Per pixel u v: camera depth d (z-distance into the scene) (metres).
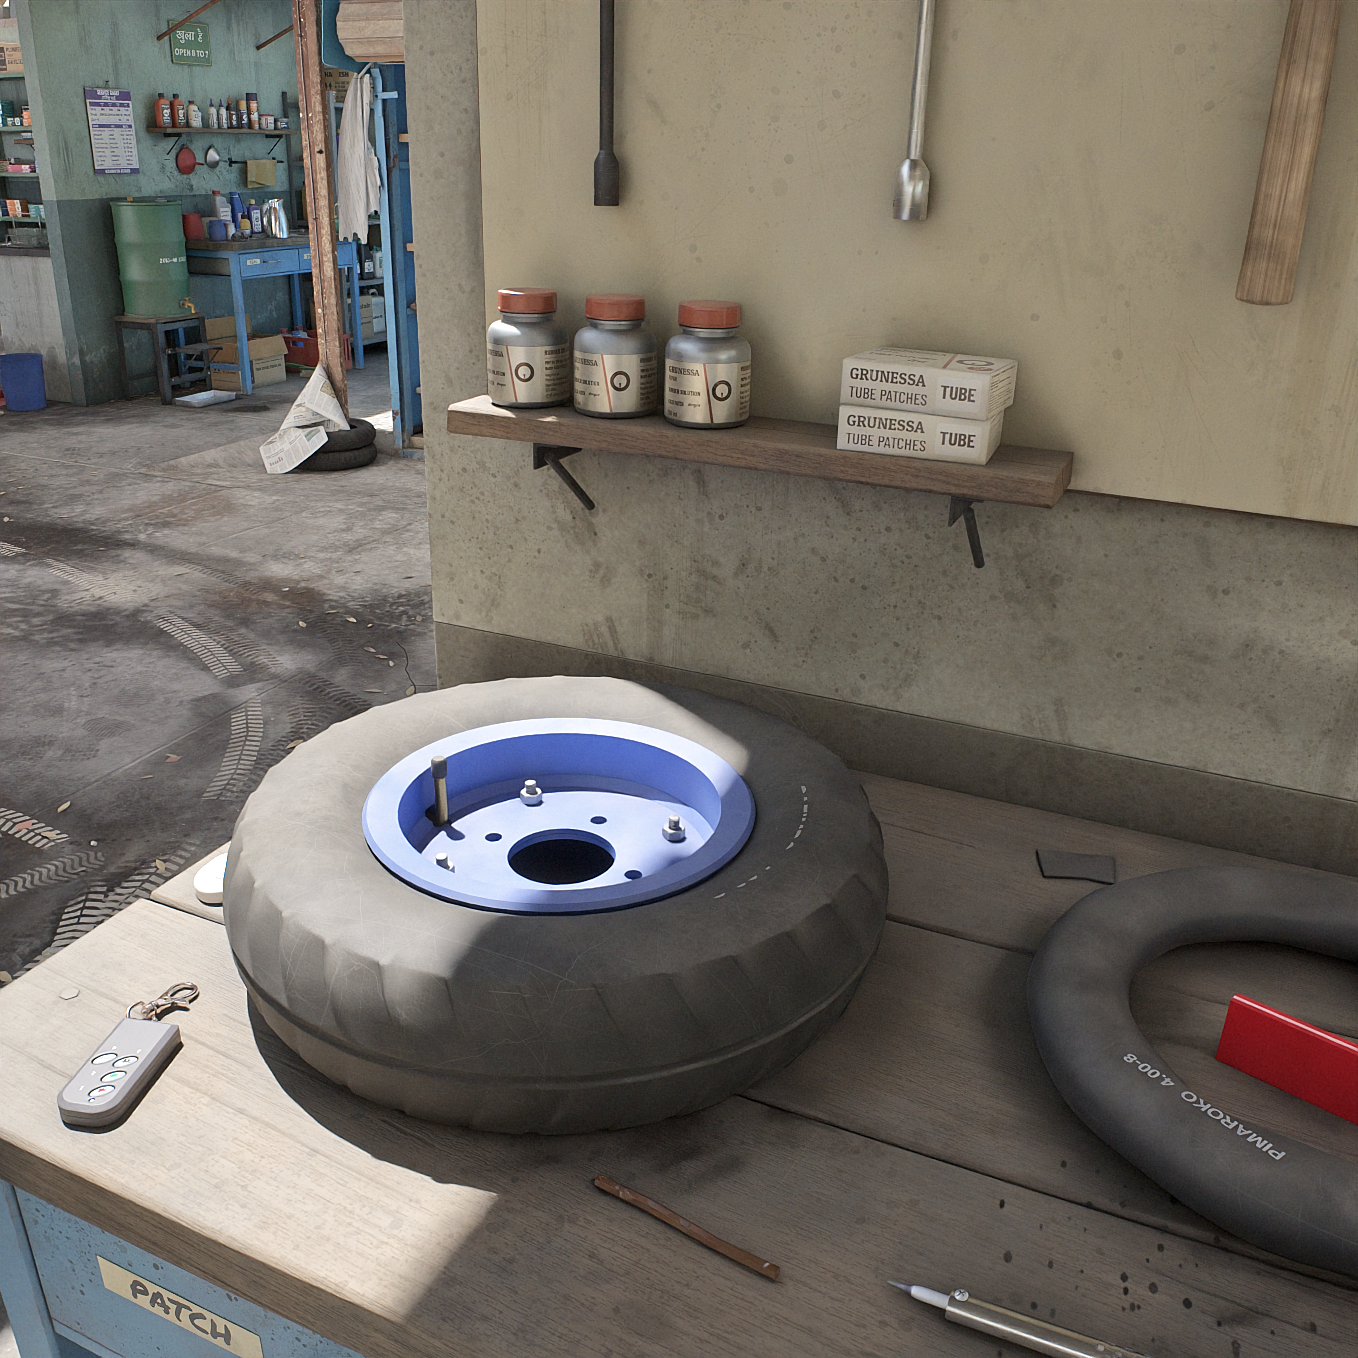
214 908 0.815
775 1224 0.585
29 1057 0.677
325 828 0.711
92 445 5.763
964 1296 0.530
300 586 3.981
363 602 3.856
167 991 0.726
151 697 3.169
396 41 5.024
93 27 6.172
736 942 0.623
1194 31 0.739
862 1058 0.695
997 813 0.958
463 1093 0.603
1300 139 0.696
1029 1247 0.574
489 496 1.097
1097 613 0.910
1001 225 0.825
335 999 0.612
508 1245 0.570
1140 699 0.920
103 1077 0.648
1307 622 0.851
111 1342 0.704
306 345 7.547
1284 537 0.838
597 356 0.898
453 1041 0.595
